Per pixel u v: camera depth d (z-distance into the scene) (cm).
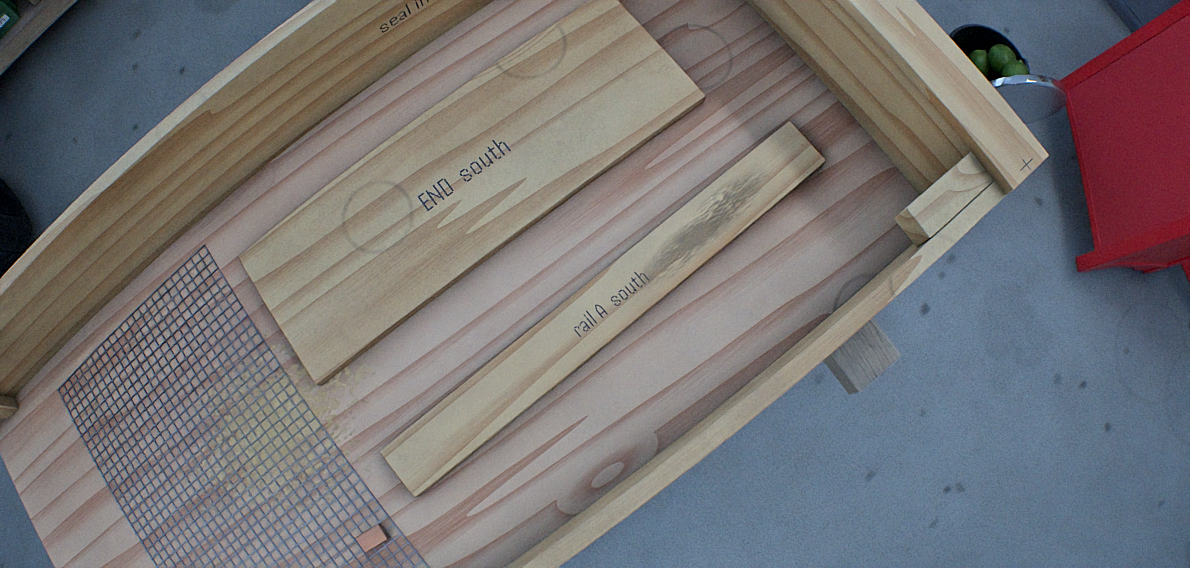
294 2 178.7
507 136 90.0
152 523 83.0
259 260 87.5
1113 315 160.0
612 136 89.8
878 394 157.8
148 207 80.3
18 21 154.5
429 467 82.6
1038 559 149.3
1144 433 154.1
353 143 92.2
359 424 85.5
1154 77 127.5
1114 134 141.5
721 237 87.2
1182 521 149.1
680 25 94.7
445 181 89.0
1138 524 149.7
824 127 91.8
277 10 178.4
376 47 87.6
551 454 84.6
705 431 66.3
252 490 84.0
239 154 85.8
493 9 95.6
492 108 90.7
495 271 88.8
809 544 151.8
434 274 86.9
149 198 79.2
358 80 90.9
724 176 88.7
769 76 93.2
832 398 157.8
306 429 85.3
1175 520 149.3
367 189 89.0
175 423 85.6
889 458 155.0
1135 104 134.1
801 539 152.1
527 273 88.7
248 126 82.7
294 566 82.2
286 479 84.1
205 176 84.2
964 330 160.1
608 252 89.0
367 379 86.5
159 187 79.0
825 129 91.7
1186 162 121.0
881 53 77.6
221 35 177.5
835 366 89.0
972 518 151.8
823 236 89.1
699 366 86.3
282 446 85.0
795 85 92.9
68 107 175.2
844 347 88.0
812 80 93.1
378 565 82.0
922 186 88.0
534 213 88.1
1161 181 128.4
